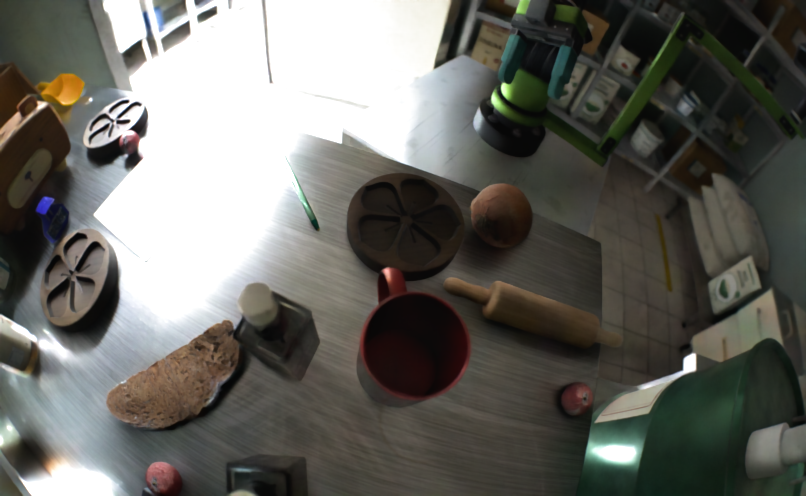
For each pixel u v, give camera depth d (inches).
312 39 60.86
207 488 8.58
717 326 41.61
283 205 15.30
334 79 68.65
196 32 82.10
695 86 59.76
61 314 9.73
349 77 67.31
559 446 11.14
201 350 10.96
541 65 21.05
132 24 61.00
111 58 27.79
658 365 49.90
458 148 26.75
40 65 17.59
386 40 57.69
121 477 7.68
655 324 54.73
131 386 9.41
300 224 14.91
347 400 11.37
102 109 17.63
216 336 11.23
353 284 13.81
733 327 37.16
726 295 45.85
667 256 65.29
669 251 66.42
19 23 11.94
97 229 12.91
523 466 10.64
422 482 10.07
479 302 13.19
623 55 53.47
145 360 10.52
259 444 9.95
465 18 75.87
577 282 15.45
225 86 73.01
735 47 43.32
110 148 15.18
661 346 52.19
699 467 6.74
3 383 7.20
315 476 9.70
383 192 15.66
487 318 13.20
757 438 5.46
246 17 89.06
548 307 12.63
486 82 33.60
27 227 11.80
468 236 15.88
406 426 11.15
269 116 68.25
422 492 9.86
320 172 16.63
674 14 44.24
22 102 9.18
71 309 9.82
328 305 13.18
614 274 59.57
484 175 25.57
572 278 15.53
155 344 10.96
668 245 67.46
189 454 9.10
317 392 11.36
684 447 8.09
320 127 68.07
